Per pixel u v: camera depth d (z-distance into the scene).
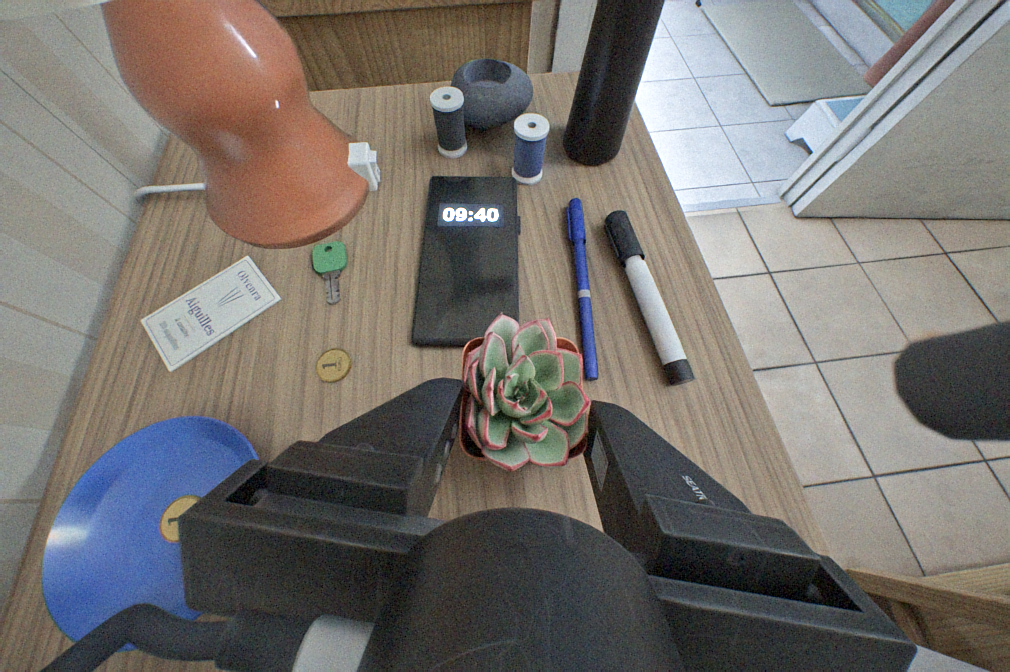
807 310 1.113
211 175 0.246
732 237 1.225
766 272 1.169
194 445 0.211
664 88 1.546
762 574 0.082
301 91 0.228
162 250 0.282
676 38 1.696
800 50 1.646
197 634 0.066
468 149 0.327
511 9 0.395
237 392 0.236
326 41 0.401
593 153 0.307
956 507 0.891
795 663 0.074
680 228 0.291
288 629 0.067
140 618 0.067
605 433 0.137
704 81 1.566
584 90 0.272
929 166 1.055
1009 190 1.132
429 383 0.160
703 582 0.084
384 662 0.051
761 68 1.589
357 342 0.250
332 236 0.287
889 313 1.109
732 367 0.244
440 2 0.377
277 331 0.254
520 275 0.273
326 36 0.396
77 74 0.276
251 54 0.195
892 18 1.521
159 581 0.189
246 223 0.263
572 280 0.271
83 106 0.277
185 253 0.281
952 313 1.109
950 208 1.205
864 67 1.608
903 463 0.932
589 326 0.246
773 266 1.178
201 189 0.293
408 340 0.251
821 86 1.541
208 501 0.082
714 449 0.222
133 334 0.253
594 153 0.307
